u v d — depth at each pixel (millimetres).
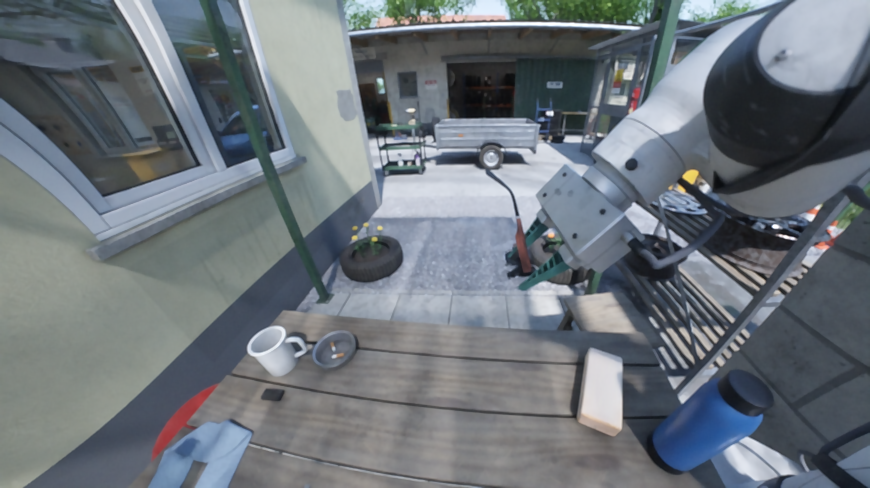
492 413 478
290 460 401
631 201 253
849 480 253
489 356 589
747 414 257
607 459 397
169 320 907
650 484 359
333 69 2100
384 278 2002
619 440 420
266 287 1451
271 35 1388
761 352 619
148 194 847
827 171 115
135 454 759
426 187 3914
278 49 1457
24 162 569
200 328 1039
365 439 437
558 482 375
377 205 3208
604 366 510
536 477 383
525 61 7478
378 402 498
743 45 114
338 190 2277
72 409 634
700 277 1888
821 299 487
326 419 466
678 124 202
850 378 438
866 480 249
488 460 408
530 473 388
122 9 741
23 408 571
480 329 659
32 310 578
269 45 1382
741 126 121
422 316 1655
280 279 1569
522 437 437
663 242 1723
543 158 5464
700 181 3459
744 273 877
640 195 237
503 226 2733
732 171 159
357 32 5656
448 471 395
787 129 104
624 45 4314
